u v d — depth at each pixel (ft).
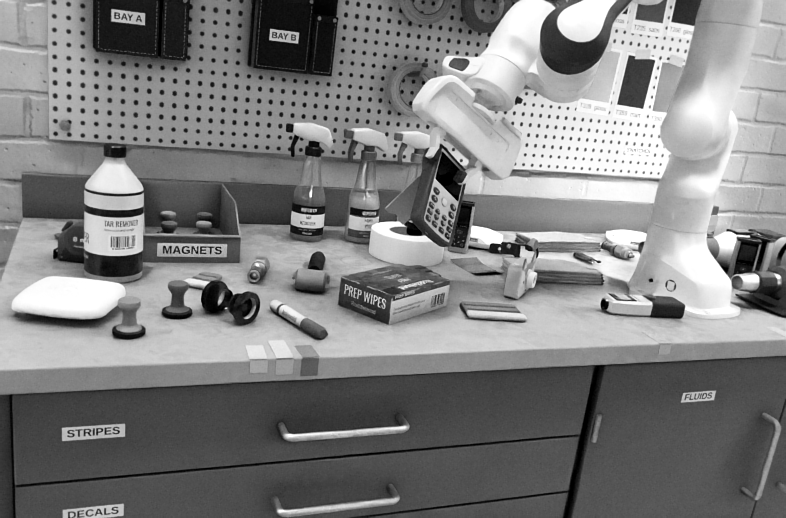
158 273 4.226
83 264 4.221
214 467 3.443
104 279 3.957
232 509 3.526
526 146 6.179
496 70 3.849
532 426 4.018
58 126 4.908
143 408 3.216
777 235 5.855
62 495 3.209
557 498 4.250
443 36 5.637
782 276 4.941
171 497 3.394
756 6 4.427
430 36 5.602
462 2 5.485
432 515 3.966
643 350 4.072
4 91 4.784
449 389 3.751
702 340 4.233
